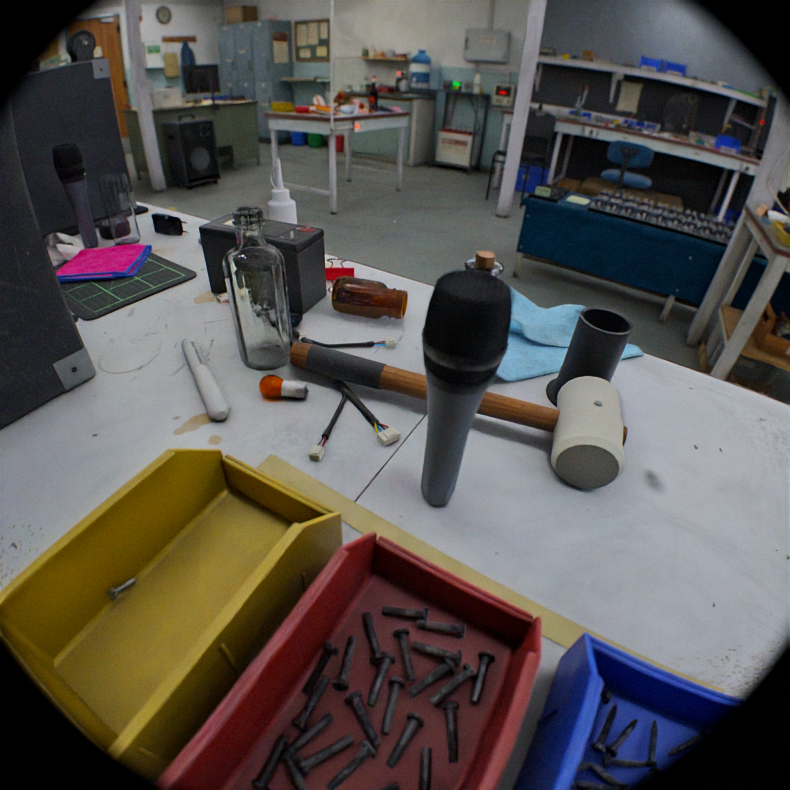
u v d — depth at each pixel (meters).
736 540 0.294
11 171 0.278
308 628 0.195
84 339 0.464
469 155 5.209
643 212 2.179
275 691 0.184
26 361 0.343
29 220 0.306
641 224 2.127
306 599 0.181
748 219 1.635
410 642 0.231
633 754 0.181
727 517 0.312
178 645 0.218
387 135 5.353
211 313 0.525
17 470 0.307
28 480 0.301
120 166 0.784
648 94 4.074
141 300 0.544
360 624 0.237
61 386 0.380
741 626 0.239
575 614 0.251
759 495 0.330
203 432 0.360
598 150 4.636
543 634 0.239
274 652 0.162
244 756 0.176
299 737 0.181
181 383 0.411
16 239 0.302
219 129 4.438
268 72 5.850
